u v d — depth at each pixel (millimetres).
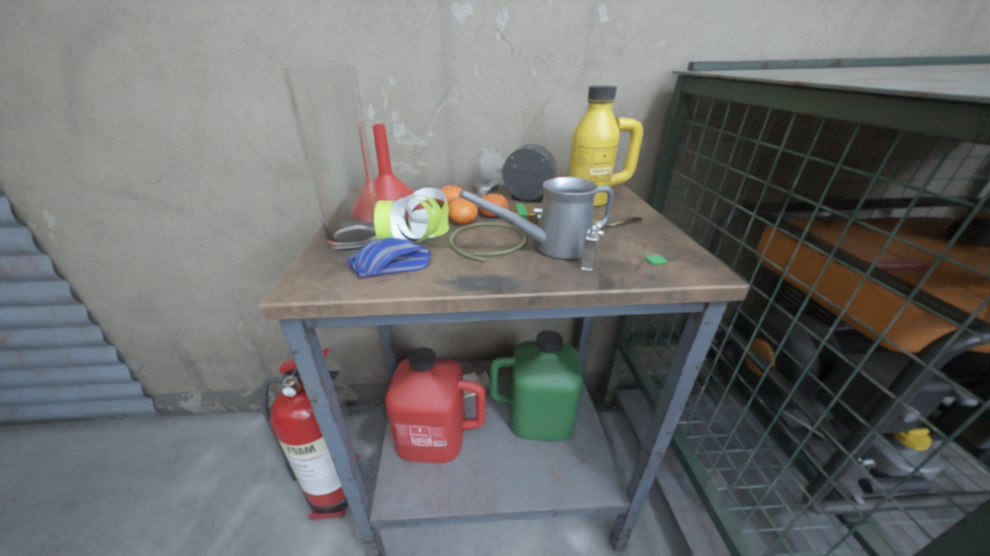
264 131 818
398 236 600
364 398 1284
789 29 773
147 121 796
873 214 1014
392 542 940
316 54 749
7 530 979
